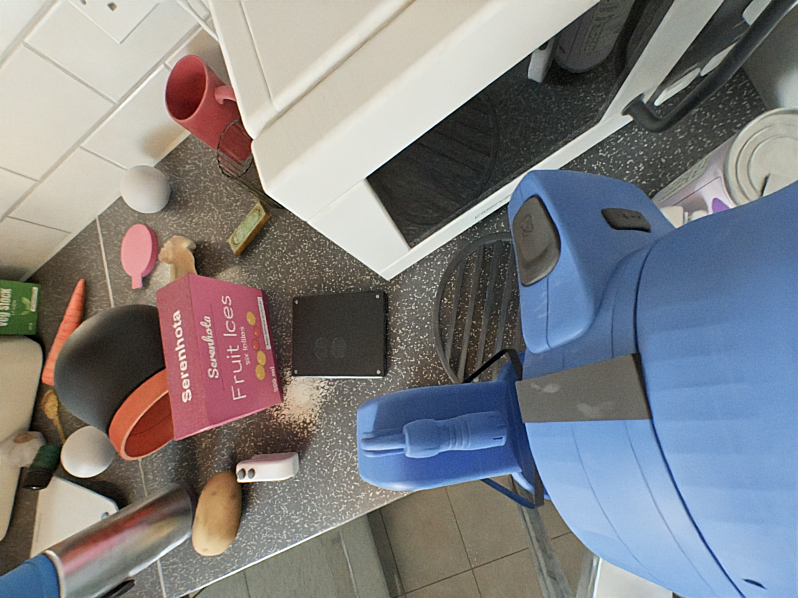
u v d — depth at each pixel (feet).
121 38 1.166
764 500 0.166
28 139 1.396
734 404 0.175
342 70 0.472
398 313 1.303
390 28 0.454
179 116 1.380
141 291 1.728
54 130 1.413
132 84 1.403
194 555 1.506
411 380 1.267
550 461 0.313
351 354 1.286
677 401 0.198
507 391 0.487
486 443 0.370
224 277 1.572
